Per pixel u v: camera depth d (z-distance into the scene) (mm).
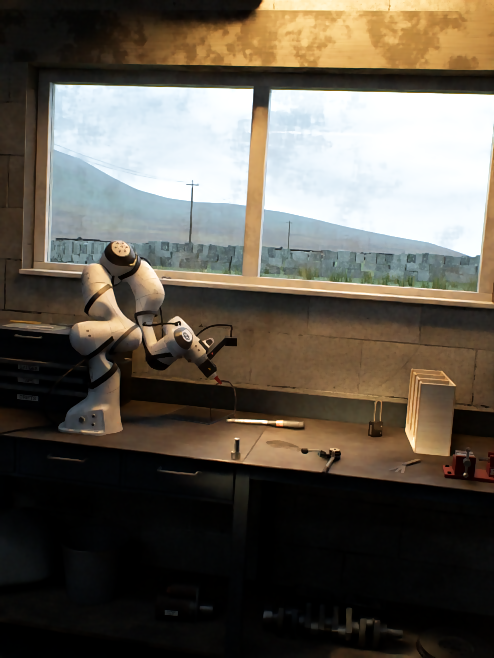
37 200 3193
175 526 3126
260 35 2836
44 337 2734
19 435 2403
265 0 2821
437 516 2909
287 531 3034
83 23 2963
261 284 3046
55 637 2818
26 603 2674
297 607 2592
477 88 2807
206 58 2885
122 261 2605
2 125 3079
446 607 2942
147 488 2354
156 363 2599
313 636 2571
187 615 2585
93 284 2547
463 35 2698
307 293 2885
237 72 2974
